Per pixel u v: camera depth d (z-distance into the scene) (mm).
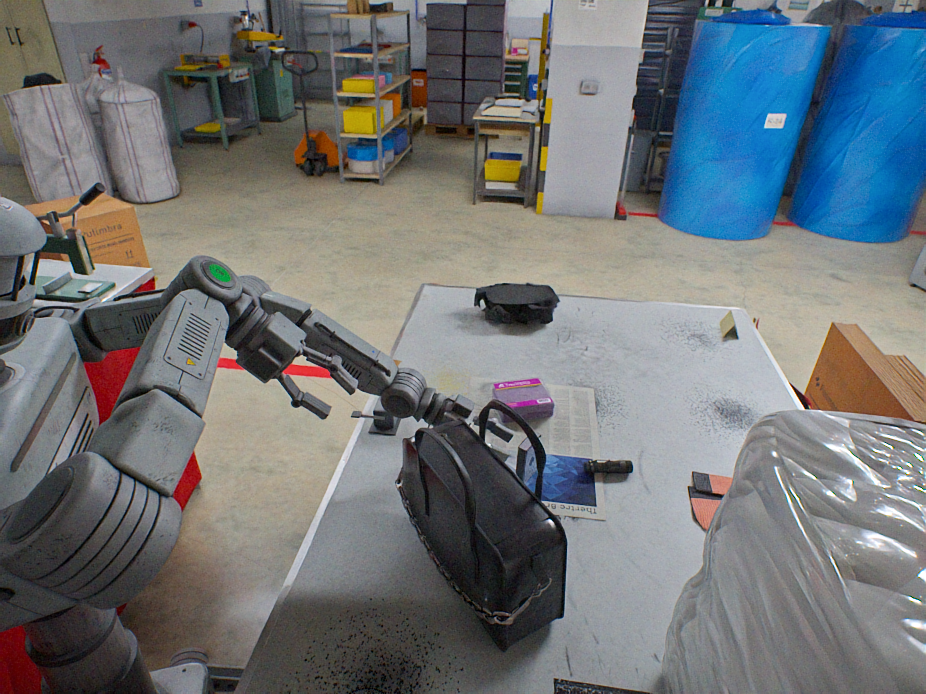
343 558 996
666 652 791
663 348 1611
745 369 1530
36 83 4807
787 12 9093
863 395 1940
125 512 472
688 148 4915
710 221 4999
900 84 4474
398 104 6849
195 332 651
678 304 1839
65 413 923
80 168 5078
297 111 9363
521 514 830
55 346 923
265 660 843
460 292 1877
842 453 556
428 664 844
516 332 1667
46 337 936
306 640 870
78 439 952
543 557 806
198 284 708
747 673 538
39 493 474
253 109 8376
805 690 447
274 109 8784
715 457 1236
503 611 802
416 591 945
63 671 1053
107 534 456
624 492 1143
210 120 7949
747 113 4534
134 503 480
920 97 4471
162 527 492
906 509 499
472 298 1843
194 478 2371
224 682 1484
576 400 1394
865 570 441
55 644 1030
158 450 524
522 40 9738
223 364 3218
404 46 6563
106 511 461
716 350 1608
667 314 1782
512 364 1524
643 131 6147
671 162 5167
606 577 976
